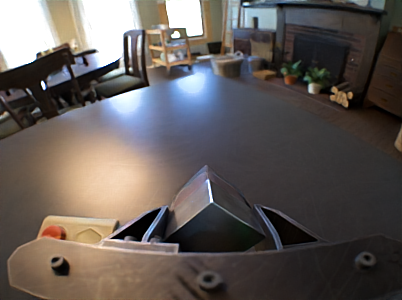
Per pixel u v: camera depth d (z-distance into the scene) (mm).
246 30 3000
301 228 83
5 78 732
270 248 73
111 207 388
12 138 694
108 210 382
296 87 2472
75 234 316
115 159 515
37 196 420
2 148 637
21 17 2039
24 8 1981
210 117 645
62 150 574
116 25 3011
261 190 394
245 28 3067
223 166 461
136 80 1749
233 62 2683
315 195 365
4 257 276
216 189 97
